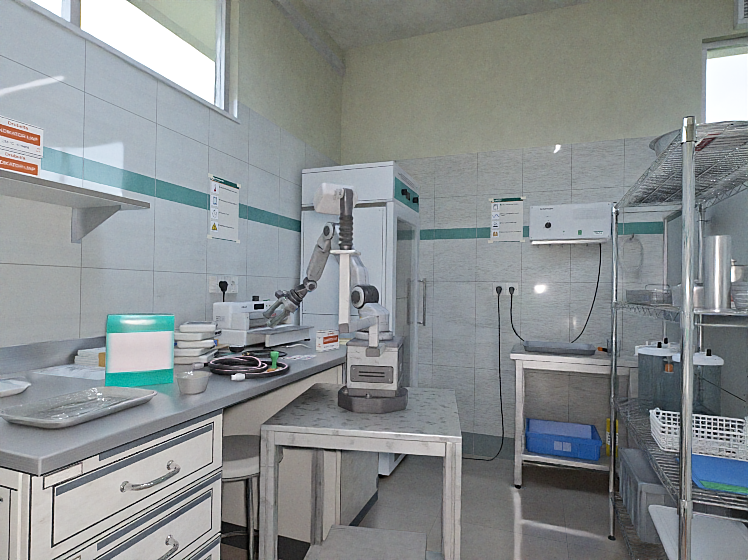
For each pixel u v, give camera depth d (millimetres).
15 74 1299
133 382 1129
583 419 2792
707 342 1961
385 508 2273
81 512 753
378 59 3317
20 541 683
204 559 1034
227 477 1375
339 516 1744
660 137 1426
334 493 1750
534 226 2750
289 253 2733
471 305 3049
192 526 997
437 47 3157
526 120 2936
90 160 1519
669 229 2558
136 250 1696
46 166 1384
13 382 1086
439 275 3131
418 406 1419
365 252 2645
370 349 1213
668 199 1856
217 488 1074
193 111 1966
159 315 1159
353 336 2666
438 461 2902
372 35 3215
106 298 1581
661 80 2664
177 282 1890
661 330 2648
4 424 815
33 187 1163
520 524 2137
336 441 1181
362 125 3356
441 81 3143
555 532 2071
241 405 1912
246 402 1903
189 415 944
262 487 1208
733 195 1621
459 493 1130
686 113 2617
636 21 2715
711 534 1361
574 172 2828
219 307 1901
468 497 2406
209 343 1487
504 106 2987
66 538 729
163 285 1820
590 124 2799
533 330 2904
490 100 3021
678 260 2385
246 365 1457
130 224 1670
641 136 2698
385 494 2427
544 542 1987
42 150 1258
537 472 2751
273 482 1204
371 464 2070
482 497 2409
